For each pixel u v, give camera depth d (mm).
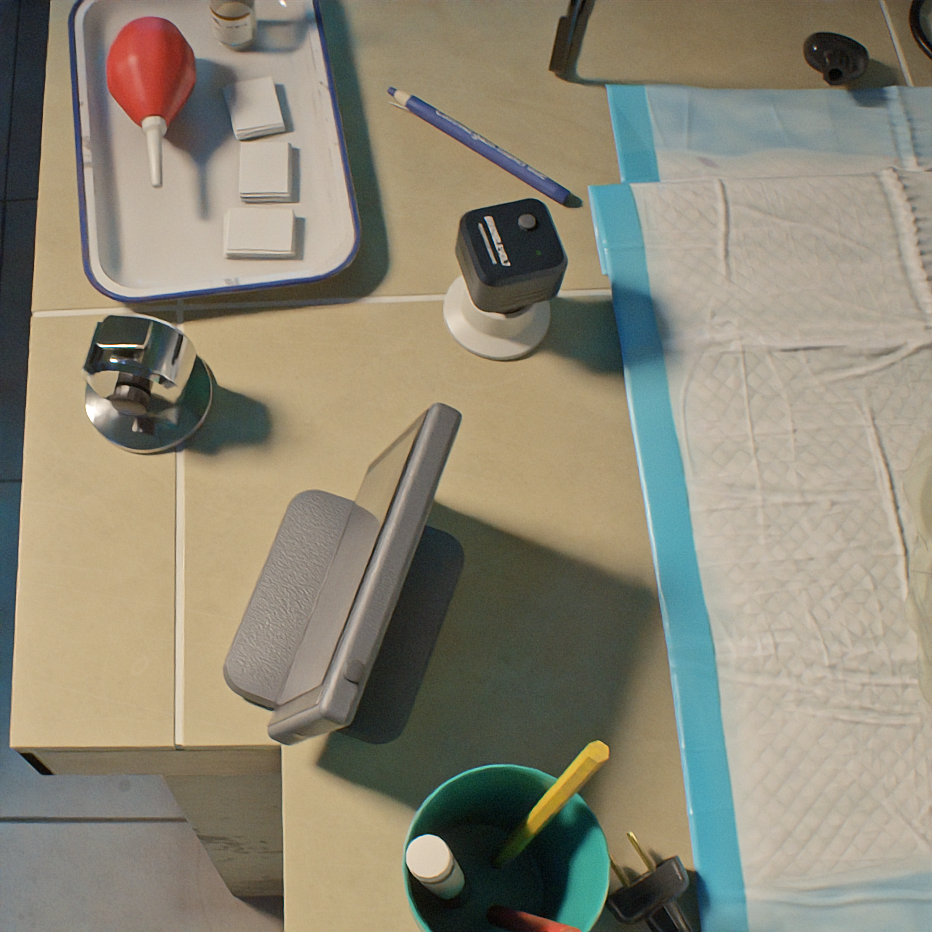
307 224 687
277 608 598
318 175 696
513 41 722
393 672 578
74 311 685
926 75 685
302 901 558
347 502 616
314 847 566
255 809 835
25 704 606
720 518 596
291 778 579
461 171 691
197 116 722
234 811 843
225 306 676
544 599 597
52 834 1448
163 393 616
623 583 596
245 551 623
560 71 697
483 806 528
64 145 727
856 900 523
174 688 601
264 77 727
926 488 588
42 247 702
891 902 520
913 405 606
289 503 623
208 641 608
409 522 514
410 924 549
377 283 671
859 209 643
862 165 664
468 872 551
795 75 693
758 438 608
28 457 655
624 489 613
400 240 679
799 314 628
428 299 665
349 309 667
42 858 1439
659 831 551
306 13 725
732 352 622
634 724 570
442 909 547
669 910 520
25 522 642
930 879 522
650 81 702
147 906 1406
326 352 659
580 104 700
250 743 587
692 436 613
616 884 544
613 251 649
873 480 593
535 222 593
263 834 943
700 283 641
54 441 657
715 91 692
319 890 559
